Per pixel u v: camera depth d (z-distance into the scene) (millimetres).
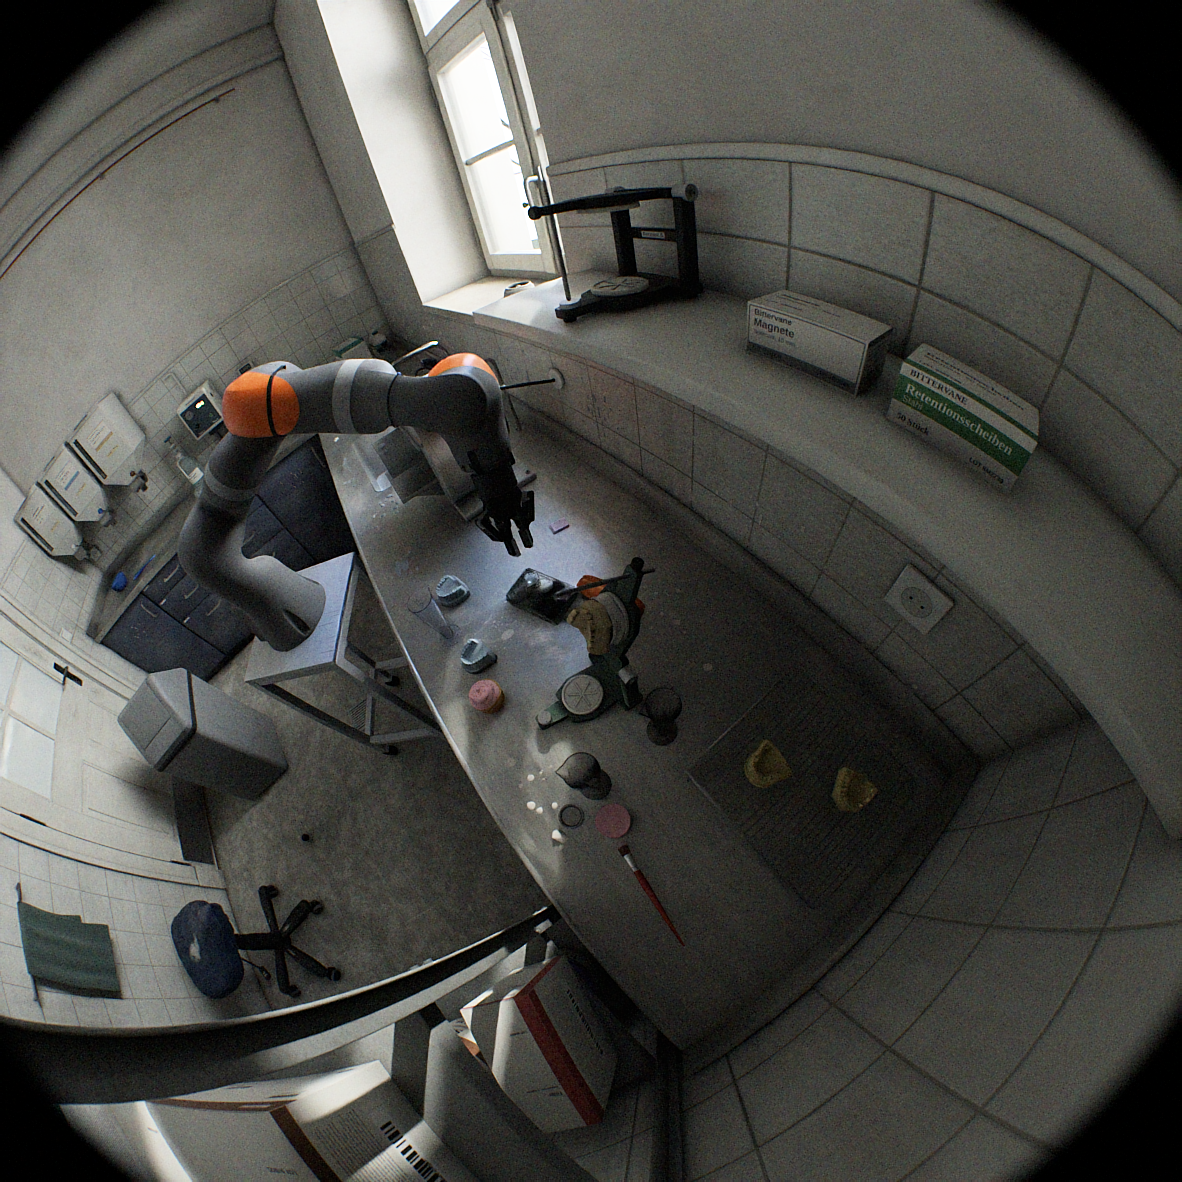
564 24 173
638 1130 213
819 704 623
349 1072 140
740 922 463
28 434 708
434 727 1397
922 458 210
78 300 596
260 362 1651
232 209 947
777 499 591
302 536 1993
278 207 1110
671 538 872
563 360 842
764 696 606
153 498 1600
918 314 242
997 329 181
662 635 751
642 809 590
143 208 566
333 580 1075
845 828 502
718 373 292
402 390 535
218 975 648
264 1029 82
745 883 495
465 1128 128
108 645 1354
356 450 1439
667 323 366
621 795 609
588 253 540
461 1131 125
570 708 678
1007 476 173
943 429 200
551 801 620
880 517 437
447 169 947
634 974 445
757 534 685
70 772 757
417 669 800
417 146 816
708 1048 325
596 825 541
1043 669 286
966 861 295
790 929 438
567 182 439
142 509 1572
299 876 1344
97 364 909
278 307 1515
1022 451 154
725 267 385
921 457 211
